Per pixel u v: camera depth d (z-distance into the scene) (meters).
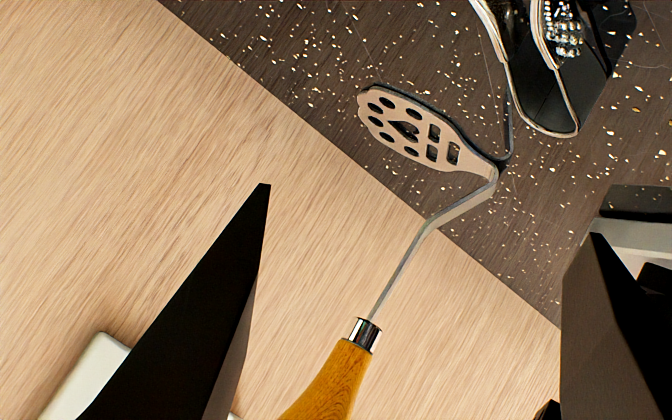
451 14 0.285
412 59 0.325
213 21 0.392
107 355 0.387
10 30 0.379
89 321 0.393
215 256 0.095
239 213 0.102
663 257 0.319
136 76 0.404
